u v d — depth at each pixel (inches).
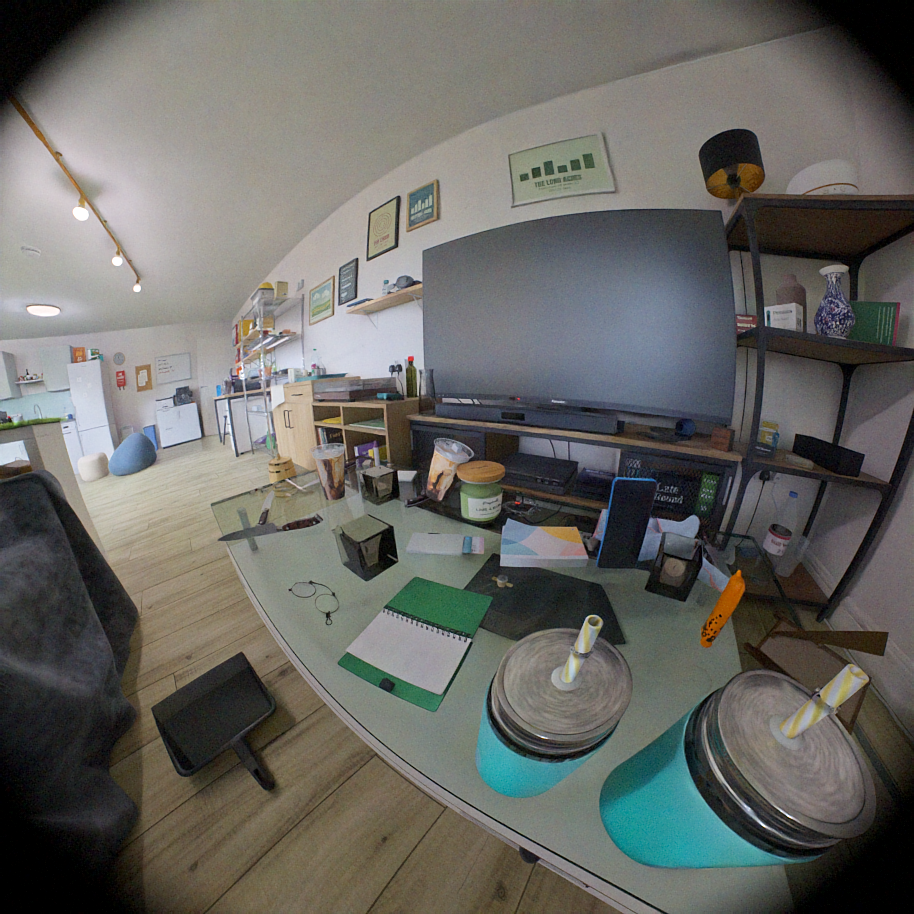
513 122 32.60
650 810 2.00
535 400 40.64
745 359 26.44
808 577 18.30
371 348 71.67
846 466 12.54
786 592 18.19
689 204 23.44
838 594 12.44
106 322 73.48
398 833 7.58
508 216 42.07
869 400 12.48
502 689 3.89
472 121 34.95
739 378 27.82
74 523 13.73
